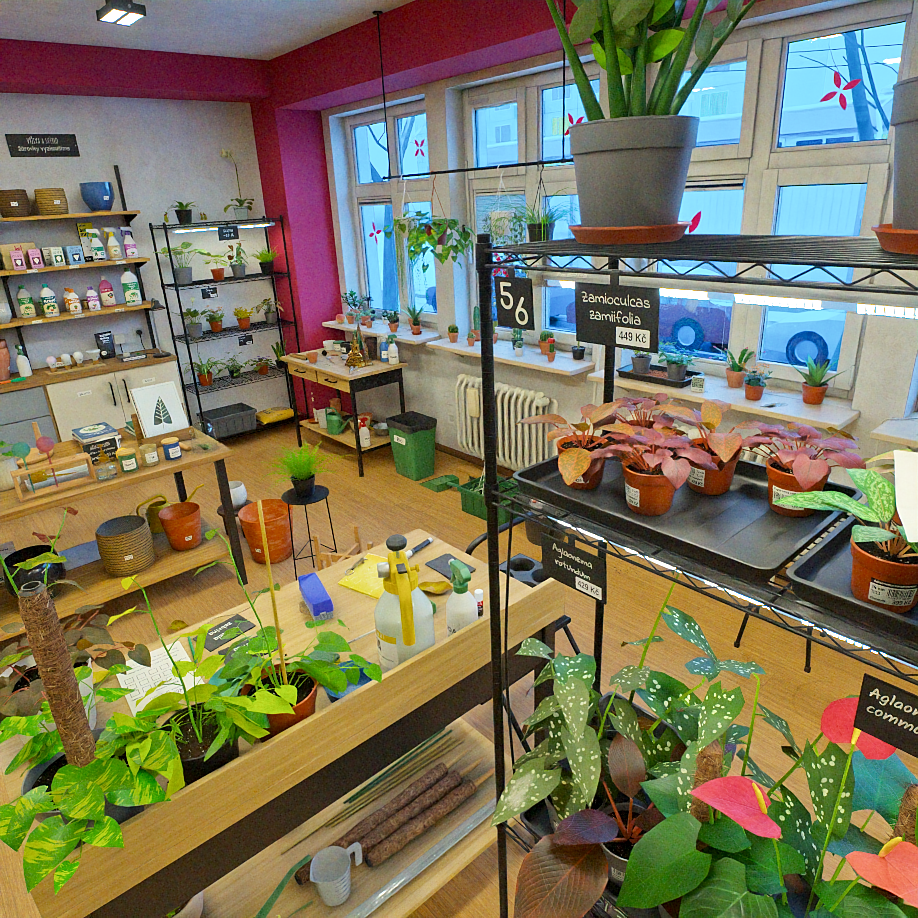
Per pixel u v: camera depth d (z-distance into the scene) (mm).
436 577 1807
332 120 5090
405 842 1737
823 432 2929
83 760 991
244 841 1199
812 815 2039
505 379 4395
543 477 1070
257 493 4582
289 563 3660
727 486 982
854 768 1105
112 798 970
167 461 3093
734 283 727
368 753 1359
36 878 846
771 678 2623
